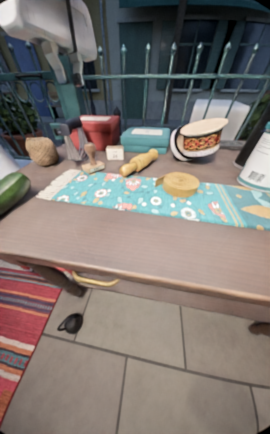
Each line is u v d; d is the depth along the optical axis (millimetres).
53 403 536
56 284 538
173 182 284
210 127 327
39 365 615
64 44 212
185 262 181
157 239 208
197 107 961
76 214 250
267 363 614
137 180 338
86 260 183
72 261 182
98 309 771
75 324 666
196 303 637
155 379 585
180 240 207
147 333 696
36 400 540
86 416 514
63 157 457
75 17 220
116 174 364
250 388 561
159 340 677
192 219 238
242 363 617
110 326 716
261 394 546
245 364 615
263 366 608
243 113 887
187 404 535
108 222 235
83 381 581
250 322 728
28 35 173
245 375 590
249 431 469
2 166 450
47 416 511
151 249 195
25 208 263
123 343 669
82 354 641
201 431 484
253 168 289
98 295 823
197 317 744
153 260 183
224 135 1004
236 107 894
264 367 605
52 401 540
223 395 550
